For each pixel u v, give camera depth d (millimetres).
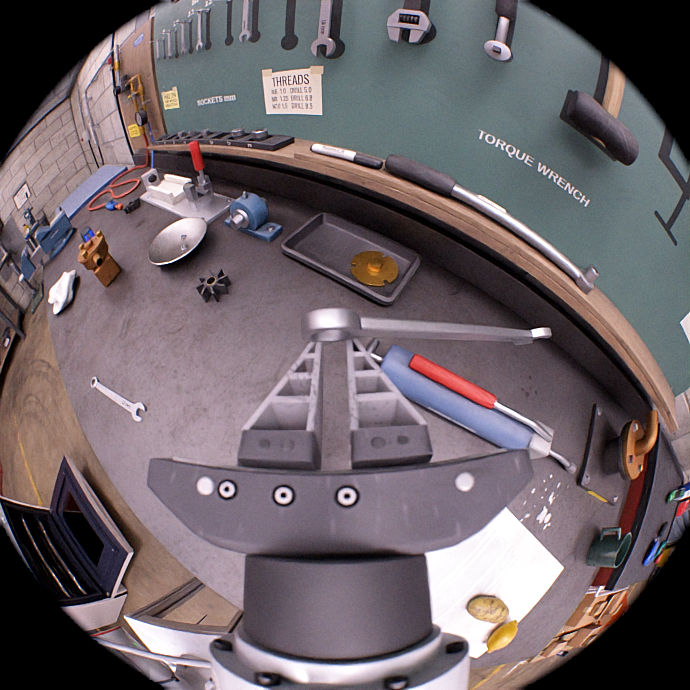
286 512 61
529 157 227
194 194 466
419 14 93
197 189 475
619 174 130
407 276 422
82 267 449
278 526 57
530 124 184
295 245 468
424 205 318
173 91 356
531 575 211
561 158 191
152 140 556
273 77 291
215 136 421
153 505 250
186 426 312
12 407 792
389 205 445
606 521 228
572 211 239
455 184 303
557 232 283
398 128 309
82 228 548
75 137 847
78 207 631
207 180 451
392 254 474
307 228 475
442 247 438
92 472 883
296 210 529
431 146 308
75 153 1034
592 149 140
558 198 242
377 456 80
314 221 482
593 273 241
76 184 1373
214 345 372
